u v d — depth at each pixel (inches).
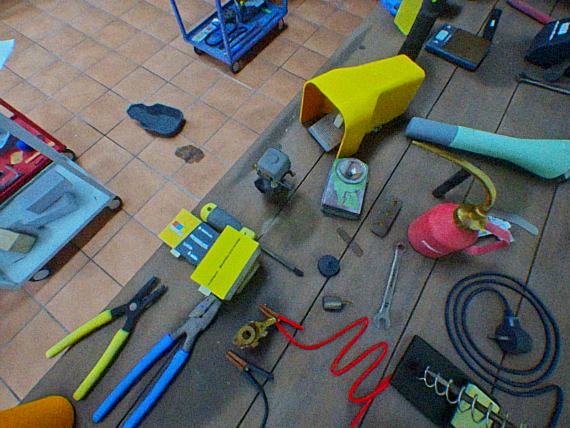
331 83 15.26
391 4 25.16
